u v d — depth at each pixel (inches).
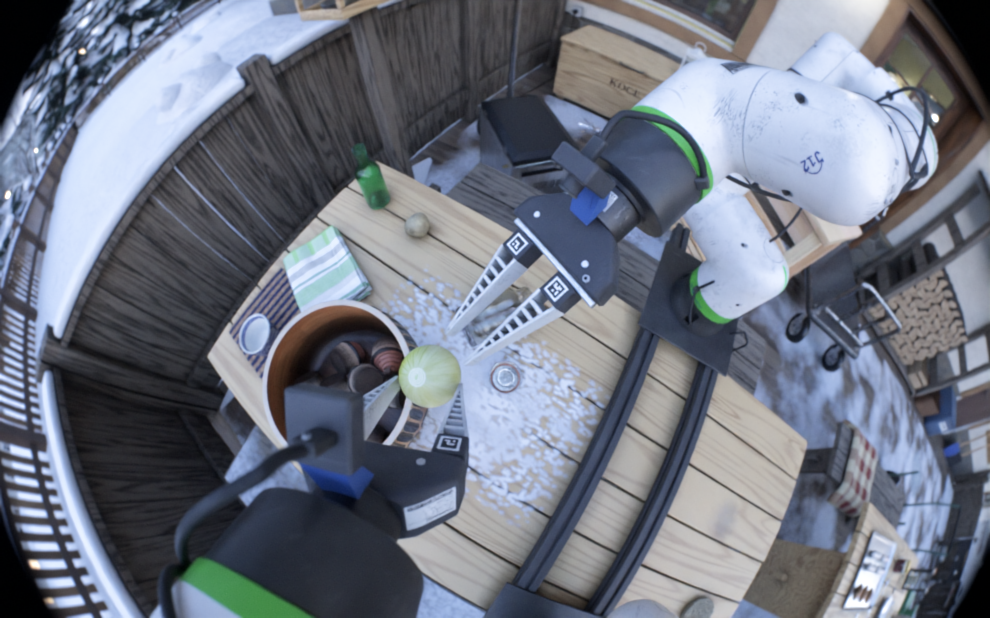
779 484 21.75
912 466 45.14
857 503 29.10
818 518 44.17
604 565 19.81
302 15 20.56
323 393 4.82
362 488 5.58
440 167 68.99
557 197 10.36
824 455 39.53
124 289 22.39
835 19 20.90
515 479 21.99
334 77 36.36
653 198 8.28
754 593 32.53
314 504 4.08
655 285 25.78
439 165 69.21
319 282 25.59
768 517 20.66
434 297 26.82
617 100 70.92
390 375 23.44
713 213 18.06
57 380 11.10
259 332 23.51
